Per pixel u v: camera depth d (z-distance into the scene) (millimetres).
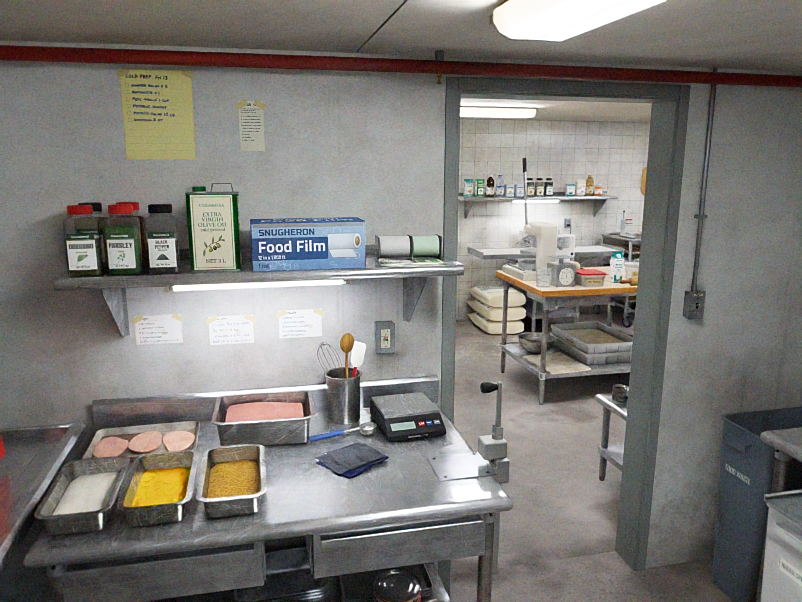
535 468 3823
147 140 2053
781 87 2524
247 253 2186
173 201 2109
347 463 1916
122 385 2195
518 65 2145
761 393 2815
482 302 6996
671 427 2744
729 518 2637
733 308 2689
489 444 1897
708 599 2668
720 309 2676
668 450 2766
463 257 7296
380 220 2277
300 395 2270
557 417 4591
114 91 2003
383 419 2135
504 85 2267
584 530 3176
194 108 2065
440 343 2425
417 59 2190
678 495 2829
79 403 2176
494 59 2248
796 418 2743
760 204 2614
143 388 2213
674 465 2790
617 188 7546
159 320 2177
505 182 7223
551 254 4943
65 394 2159
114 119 2020
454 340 2432
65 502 1663
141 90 2019
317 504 1709
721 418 2794
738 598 2617
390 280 2330
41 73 1948
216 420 2024
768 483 2454
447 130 2255
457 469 1897
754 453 2474
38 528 2232
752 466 2489
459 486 1807
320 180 2201
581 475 3737
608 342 5144
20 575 2252
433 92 2225
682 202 2531
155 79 2021
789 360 2812
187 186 2109
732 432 2585
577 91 2331
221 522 1622
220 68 2058
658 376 2665
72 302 2104
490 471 1885
